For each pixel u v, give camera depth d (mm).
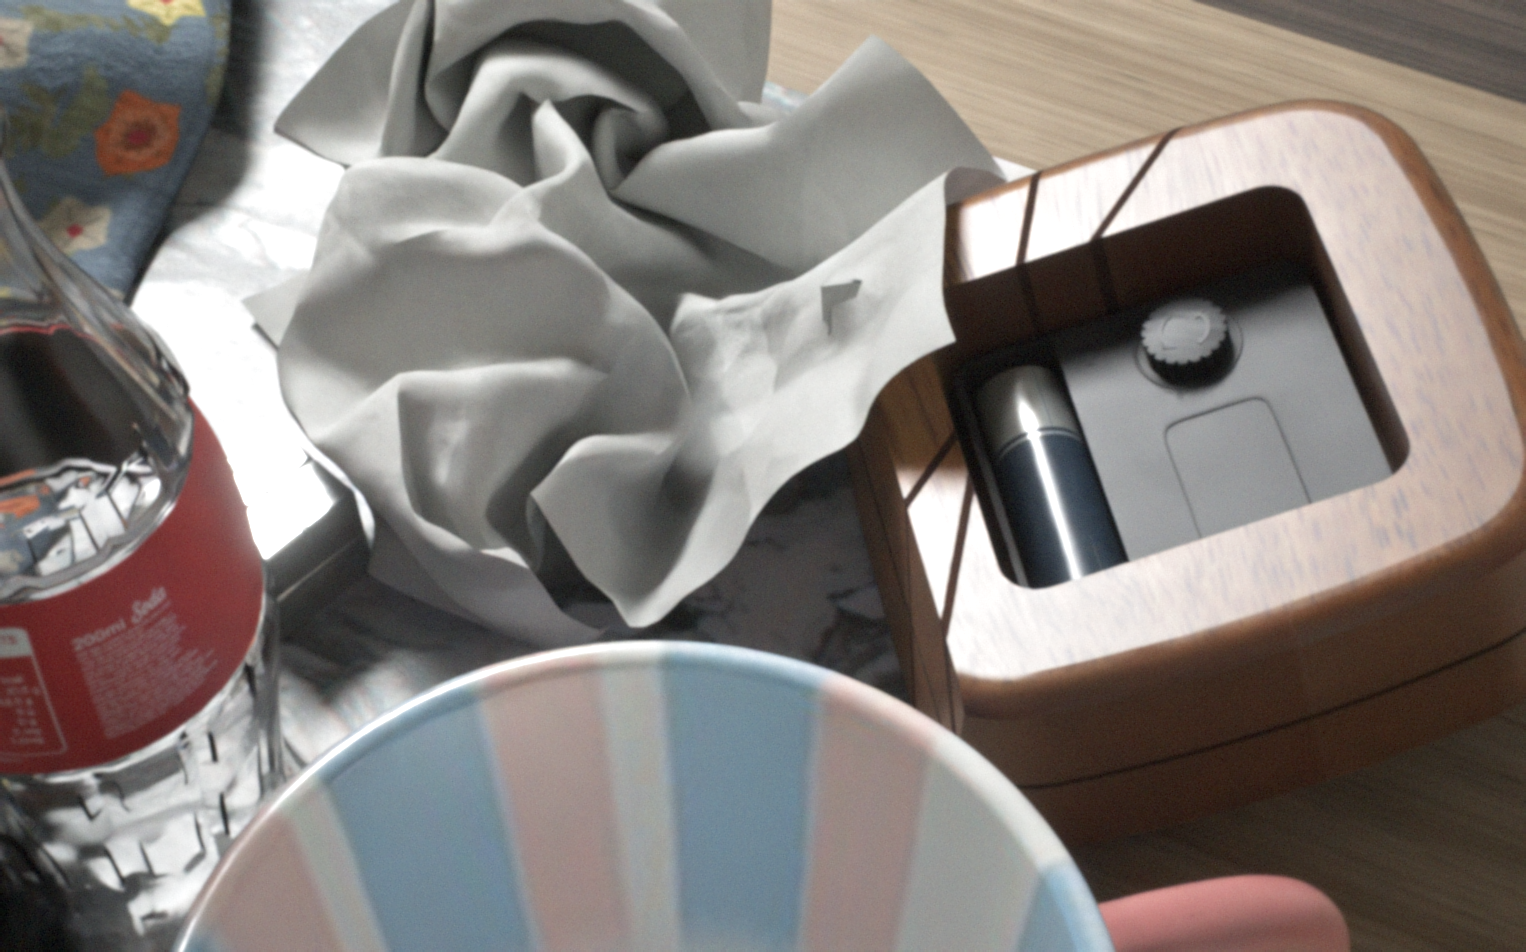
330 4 617
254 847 406
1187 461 498
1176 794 480
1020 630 468
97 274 571
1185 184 511
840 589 530
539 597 502
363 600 534
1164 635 462
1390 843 498
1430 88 589
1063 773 473
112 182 581
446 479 509
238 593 427
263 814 409
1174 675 460
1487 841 497
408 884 433
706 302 550
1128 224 509
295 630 531
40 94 571
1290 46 598
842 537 536
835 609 528
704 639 526
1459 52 1613
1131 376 511
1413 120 585
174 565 412
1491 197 573
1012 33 604
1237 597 463
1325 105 514
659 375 524
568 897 450
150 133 581
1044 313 519
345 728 520
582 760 432
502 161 550
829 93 548
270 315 569
